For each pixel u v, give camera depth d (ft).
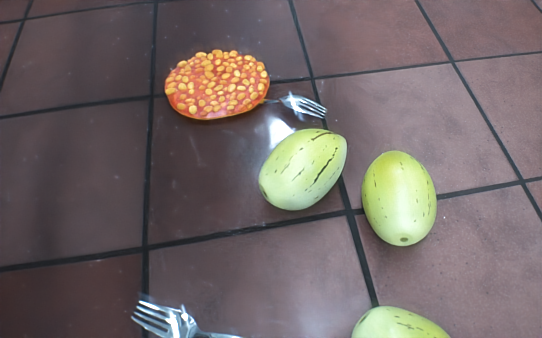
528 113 1.808
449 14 2.214
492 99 1.846
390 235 1.256
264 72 1.788
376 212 1.278
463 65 1.972
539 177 1.611
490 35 2.126
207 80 1.731
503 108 1.817
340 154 1.390
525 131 1.744
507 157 1.661
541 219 1.499
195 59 1.843
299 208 1.350
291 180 1.285
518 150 1.680
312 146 1.326
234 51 1.888
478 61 1.997
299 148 1.317
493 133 1.733
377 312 1.058
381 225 1.265
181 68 1.794
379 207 1.271
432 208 1.277
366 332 1.022
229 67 1.787
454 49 2.041
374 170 1.335
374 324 1.026
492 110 1.806
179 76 1.739
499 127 1.748
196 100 1.659
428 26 2.140
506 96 1.863
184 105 1.633
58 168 1.488
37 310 1.181
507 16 2.238
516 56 2.039
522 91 1.890
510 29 2.168
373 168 1.348
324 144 1.349
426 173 1.330
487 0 2.319
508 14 2.250
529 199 1.547
